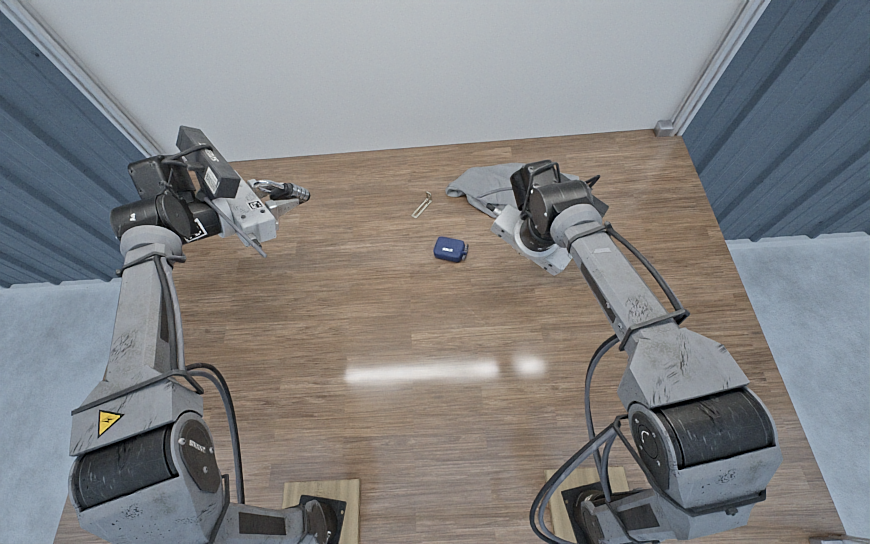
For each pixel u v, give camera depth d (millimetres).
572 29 753
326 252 891
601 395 728
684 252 839
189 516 323
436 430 719
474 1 701
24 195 1254
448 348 782
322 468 704
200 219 533
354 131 952
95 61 768
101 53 755
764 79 971
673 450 292
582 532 624
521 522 652
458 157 984
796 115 1076
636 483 665
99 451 318
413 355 780
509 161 969
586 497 599
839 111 1047
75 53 752
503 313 806
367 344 795
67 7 680
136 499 307
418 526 658
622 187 917
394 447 712
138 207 446
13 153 1096
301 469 705
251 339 814
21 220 1368
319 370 779
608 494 456
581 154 965
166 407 325
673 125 950
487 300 820
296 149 995
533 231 545
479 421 721
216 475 351
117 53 756
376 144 992
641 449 332
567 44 779
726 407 302
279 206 595
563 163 957
